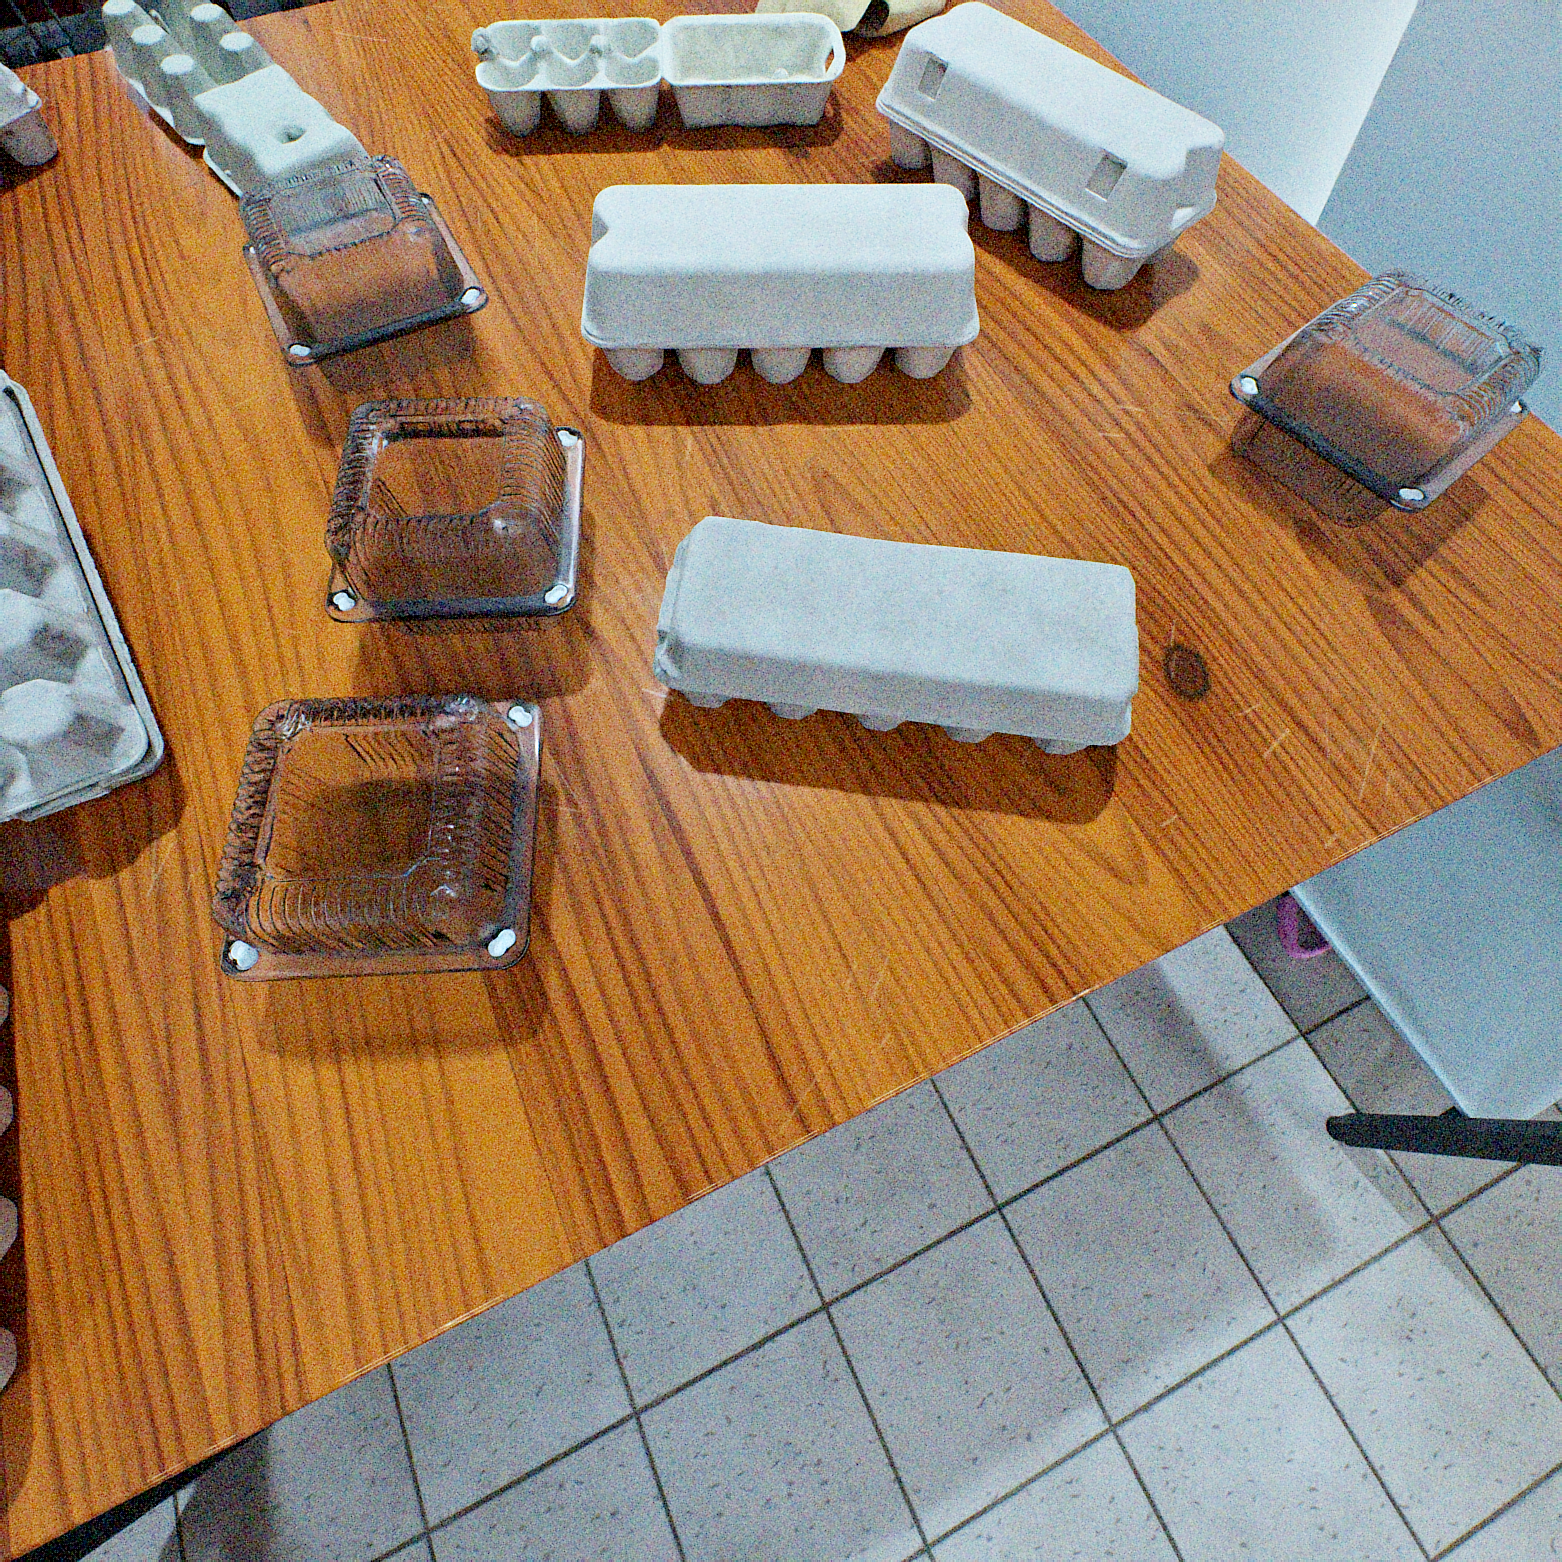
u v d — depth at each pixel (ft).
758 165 1.921
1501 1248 3.614
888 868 1.205
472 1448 3.298
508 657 1.353
